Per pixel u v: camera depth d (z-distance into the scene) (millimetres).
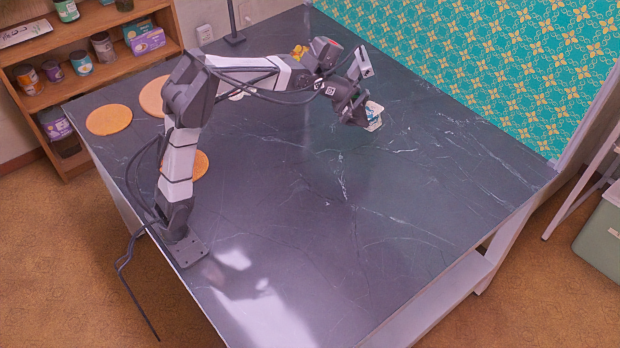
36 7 1862
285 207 1210
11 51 1731
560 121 1229
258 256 1117
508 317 1755
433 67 1490
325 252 1124
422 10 1415
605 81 1069
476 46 1323
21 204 2091
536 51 1188
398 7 1485
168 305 1785
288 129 1394
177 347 1682
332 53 1057
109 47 2004
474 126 1402
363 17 1637
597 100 1107
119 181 1265
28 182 2172
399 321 1498
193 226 1172
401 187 1252
